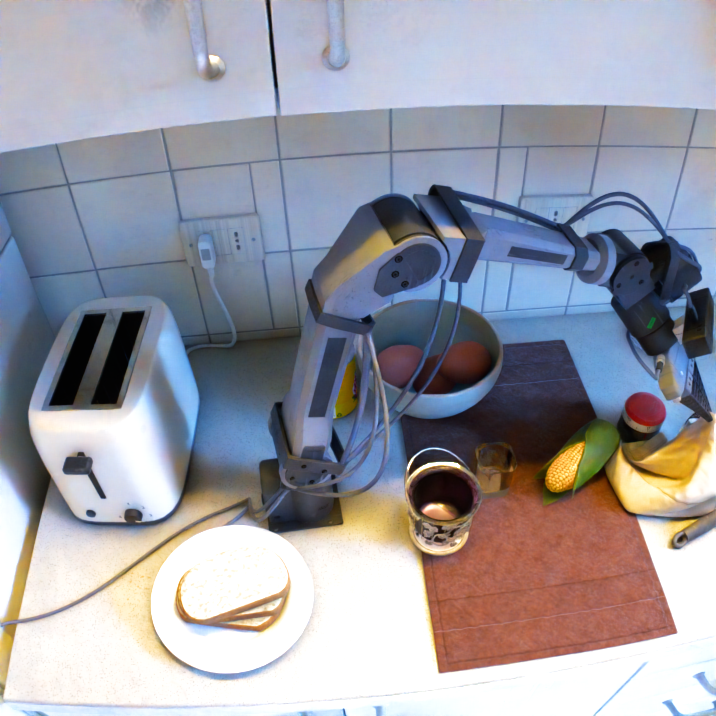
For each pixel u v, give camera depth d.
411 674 0.662
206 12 0.420
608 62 0.469
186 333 1.055
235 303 1.022
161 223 0.908
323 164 0.871
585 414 0.929
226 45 0.439
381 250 0.553
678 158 0.902
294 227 0.937
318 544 0.790
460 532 0.733
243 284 0.998
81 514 0.788
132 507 0.773
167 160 0.843
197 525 0.812
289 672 0.667
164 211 0.895
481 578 0.745
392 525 0.808
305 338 0.649
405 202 0.597
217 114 0.476
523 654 0.670
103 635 0.695
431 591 0.735
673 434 0.895
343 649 0.687
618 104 0.494
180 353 0.867
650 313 0.724
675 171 0.918
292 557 0.759
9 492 0.782
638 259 0.662
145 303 0.848
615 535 0.776
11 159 0.807
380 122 0.836
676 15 0.441
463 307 0.934
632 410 0.856
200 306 1.021
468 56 0.461
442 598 0.728
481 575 0.748
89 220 0.890
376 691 0.649
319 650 0.686
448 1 0.430
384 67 0.463
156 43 0.431
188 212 0.901
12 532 0.774
